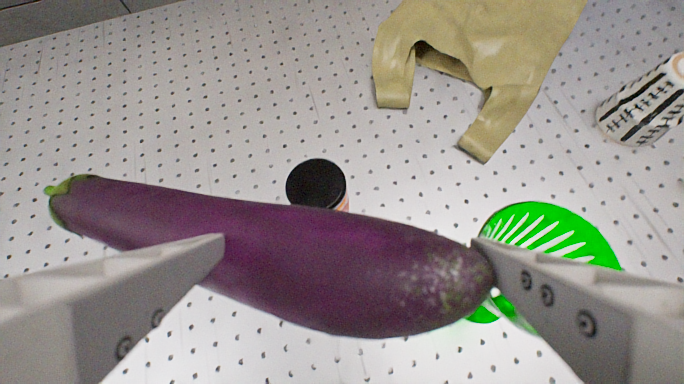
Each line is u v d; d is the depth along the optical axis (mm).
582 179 392
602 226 368
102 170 448
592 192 385
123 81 512
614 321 53
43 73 532
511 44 463
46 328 50
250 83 491
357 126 446
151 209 139
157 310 77
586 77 451
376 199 401
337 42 511
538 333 74
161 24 558
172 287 84
